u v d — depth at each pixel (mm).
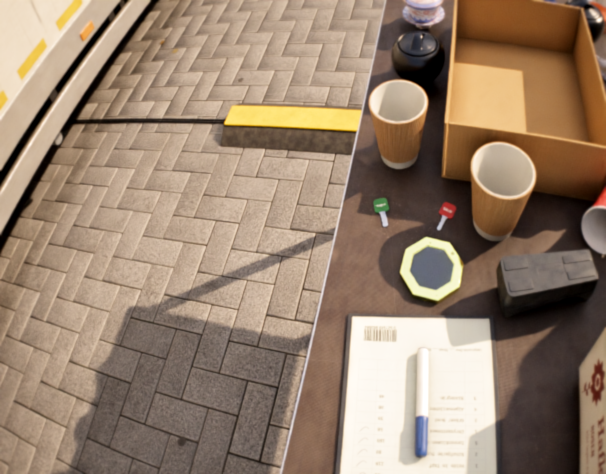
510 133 706
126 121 2410
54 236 2062
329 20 2590
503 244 731
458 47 1014
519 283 618
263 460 1379
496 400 599
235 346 1604
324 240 1777
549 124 846
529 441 563
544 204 756
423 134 889
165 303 1749
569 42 932
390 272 742
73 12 1894
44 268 1968
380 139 817
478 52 994
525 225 741
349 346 683
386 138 797
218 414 1482
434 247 741
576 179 721
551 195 763
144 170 2176
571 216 733
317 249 1761
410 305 705
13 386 1657
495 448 565
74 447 1485
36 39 1707
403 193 821
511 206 655
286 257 1768
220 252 1833
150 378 1589
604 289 652
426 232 769
